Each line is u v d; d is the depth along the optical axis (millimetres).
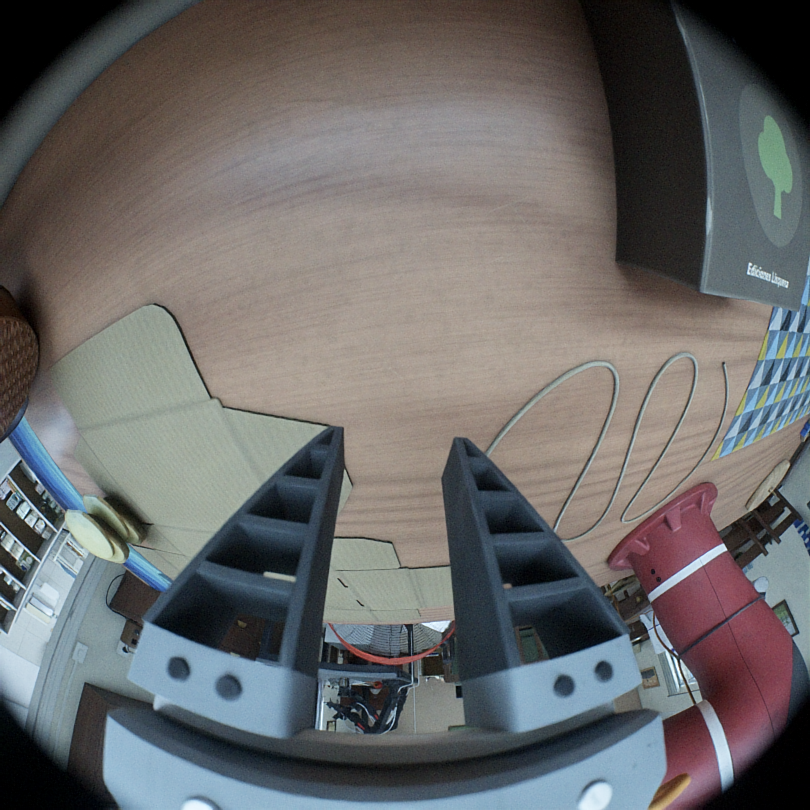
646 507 254
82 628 569
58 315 111
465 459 82
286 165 91
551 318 136
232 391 158
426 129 85
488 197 103
